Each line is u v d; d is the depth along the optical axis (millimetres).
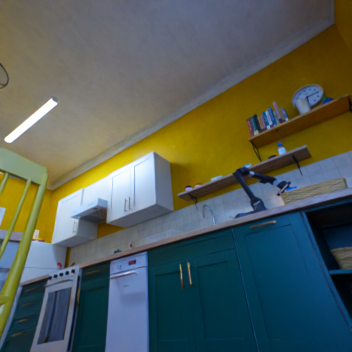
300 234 1490
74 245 3786
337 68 2337
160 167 2999
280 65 2717
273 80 2701
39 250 3532
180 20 2420
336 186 1558
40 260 3498
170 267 1956
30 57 2652
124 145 3952
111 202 3151
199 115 3200
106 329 2129
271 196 2254
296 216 1537
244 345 1472
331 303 1311
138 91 3108
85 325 2304
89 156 4233
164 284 1945
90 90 3046
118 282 2218
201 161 2905
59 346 2339
